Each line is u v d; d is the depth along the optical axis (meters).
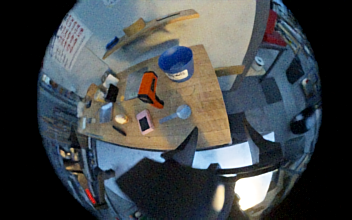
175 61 0.438
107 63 0.501
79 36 0.176
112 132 0.427
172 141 0.328
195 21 0.333
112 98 0.470
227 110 1.132
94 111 0.572
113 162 0.351
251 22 0.256
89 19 0.133
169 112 0.373
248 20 0.252
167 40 0.445
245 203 0.114
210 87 0.362
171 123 0.355
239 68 0.664
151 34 0.390
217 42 0.460
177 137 0.329
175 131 0.339
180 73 0.334
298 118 0.516
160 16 0.294
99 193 0.136
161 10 0.262
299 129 0.327
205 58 0.421
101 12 0.146
